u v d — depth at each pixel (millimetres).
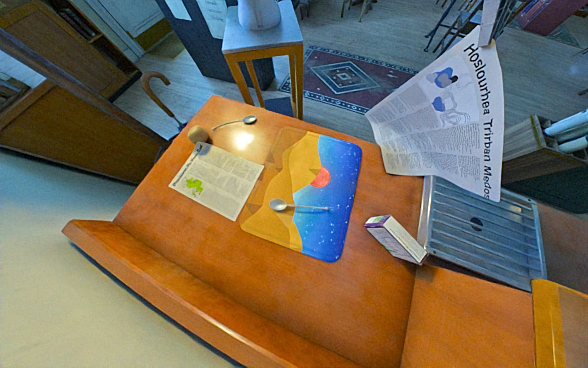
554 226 284
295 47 573
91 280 206
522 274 236
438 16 2335
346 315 244
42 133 499
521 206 281
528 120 883
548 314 102
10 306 130
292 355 189
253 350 179
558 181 932
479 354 137
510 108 1537
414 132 306
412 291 254
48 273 182
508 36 2123
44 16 1053
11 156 441
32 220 250
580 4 1750
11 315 125
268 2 528
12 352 104
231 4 985
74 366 117
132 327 175
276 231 296
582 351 89
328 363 197
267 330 215
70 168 628
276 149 366
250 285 264
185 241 294
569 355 88
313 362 190
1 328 113
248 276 270
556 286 106
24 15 968
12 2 904
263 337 199
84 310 165
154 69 1911
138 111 1620
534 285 116
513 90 1648
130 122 508
